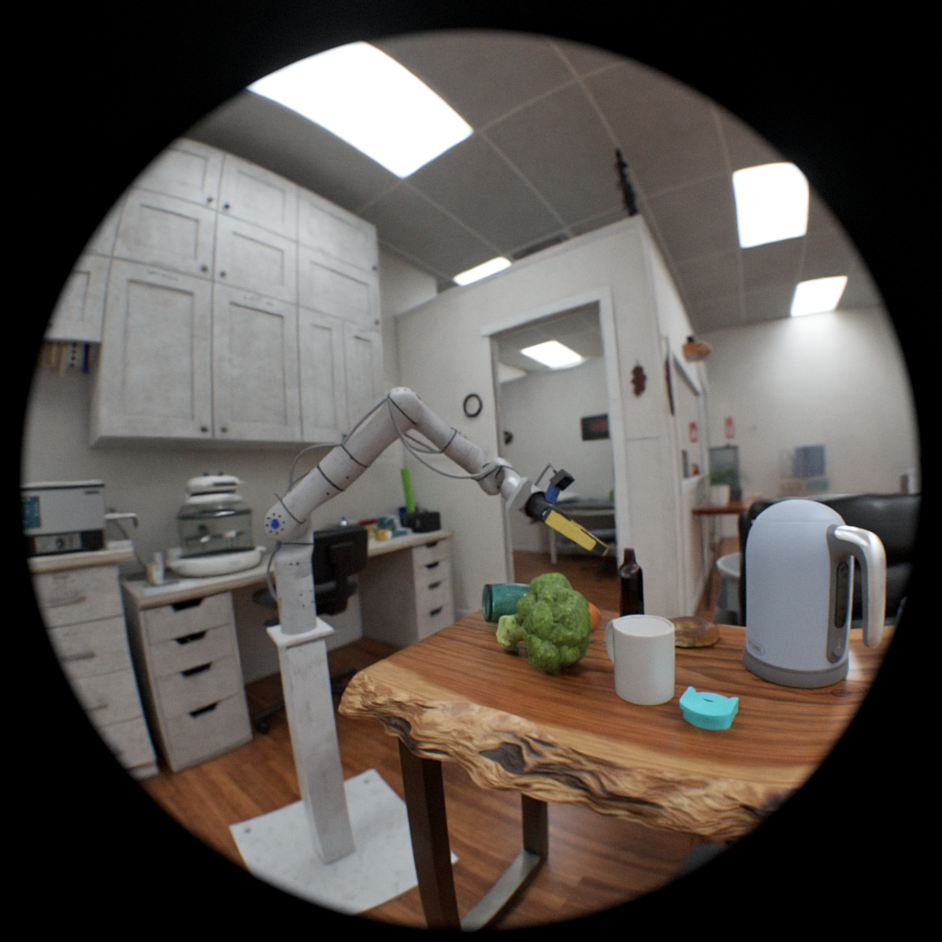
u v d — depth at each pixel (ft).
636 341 6.907
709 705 1.370
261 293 6.240
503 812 3.751
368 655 8.008
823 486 14.868
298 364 6.815
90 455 5.150
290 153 6.539
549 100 5.836
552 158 7.285
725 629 2.201
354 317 7.830
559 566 14.826
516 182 7.983
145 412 4.857
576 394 16.584
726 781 1.058
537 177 7.845
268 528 3.093
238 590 6.904
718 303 14.683
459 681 1.912
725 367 17.617
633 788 1.156
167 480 6.062
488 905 2.508
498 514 8.817
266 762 4.621
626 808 1.156
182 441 5.481
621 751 1.290
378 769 4.530
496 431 8.813
